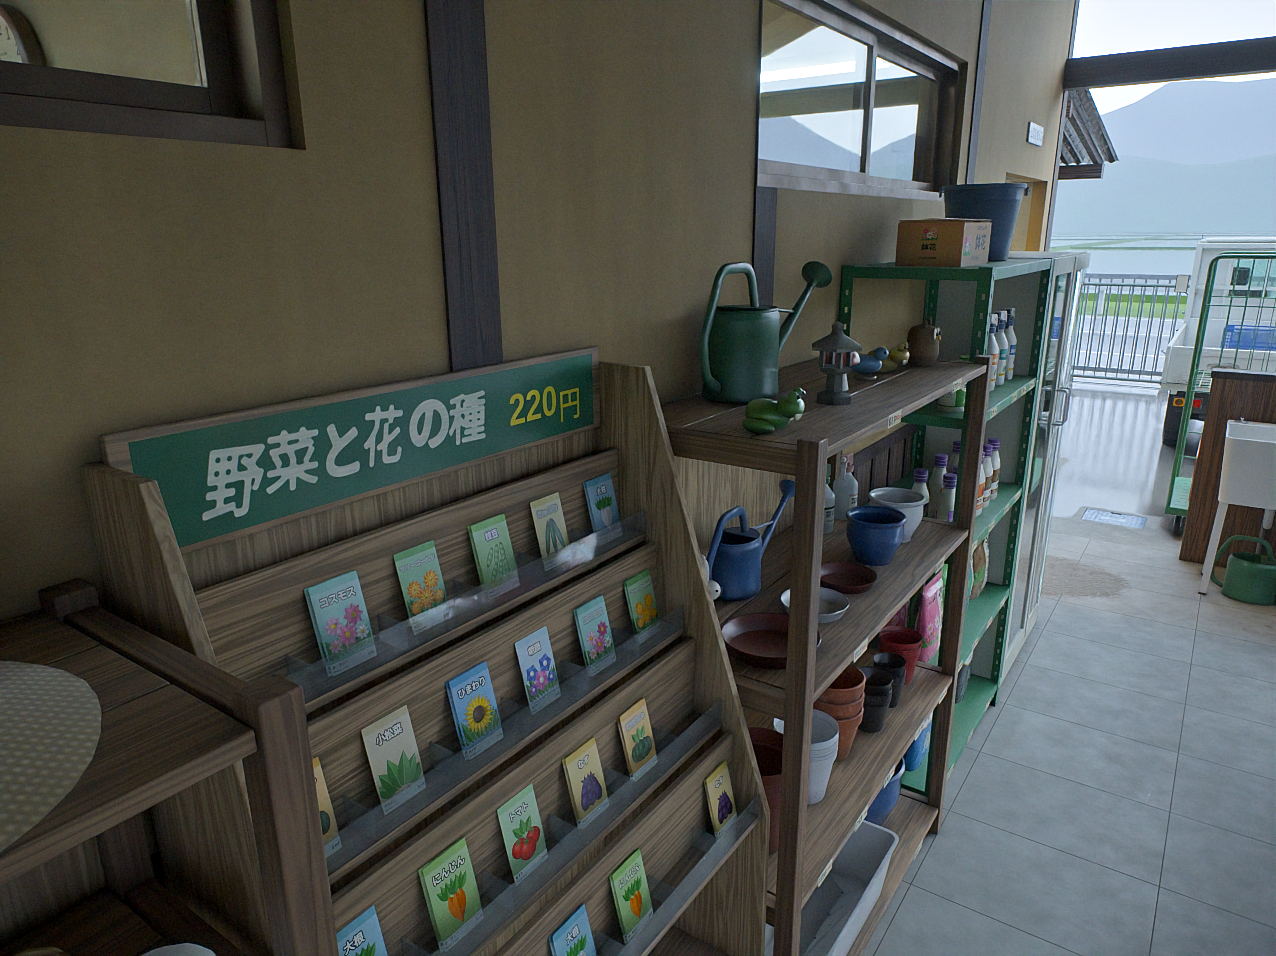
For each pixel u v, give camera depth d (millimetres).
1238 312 8009
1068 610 4255
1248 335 7950
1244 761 3041
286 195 1032
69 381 870
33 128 810
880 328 2840
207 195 954
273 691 673
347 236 1110
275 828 685
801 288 2281
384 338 1184
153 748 635
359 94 1092
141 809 594
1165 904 2403
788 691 1517
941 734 2593
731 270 1736
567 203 1454
